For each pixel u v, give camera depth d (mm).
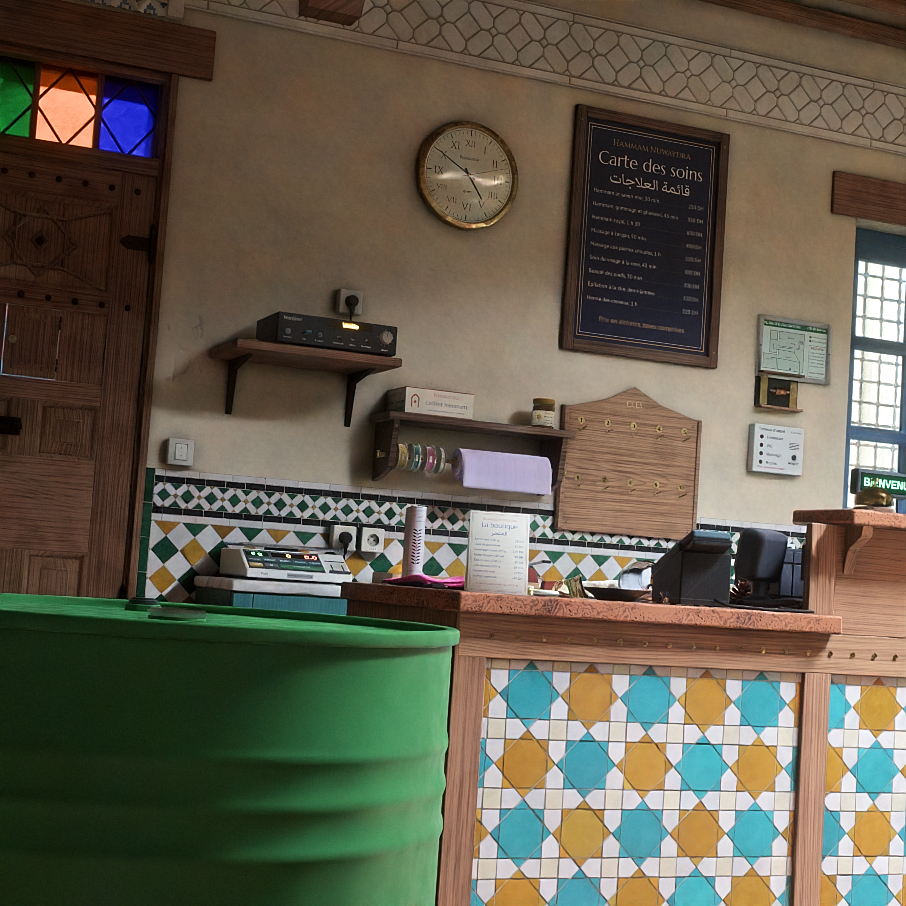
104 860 1251
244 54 4736
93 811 1254
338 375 4804
